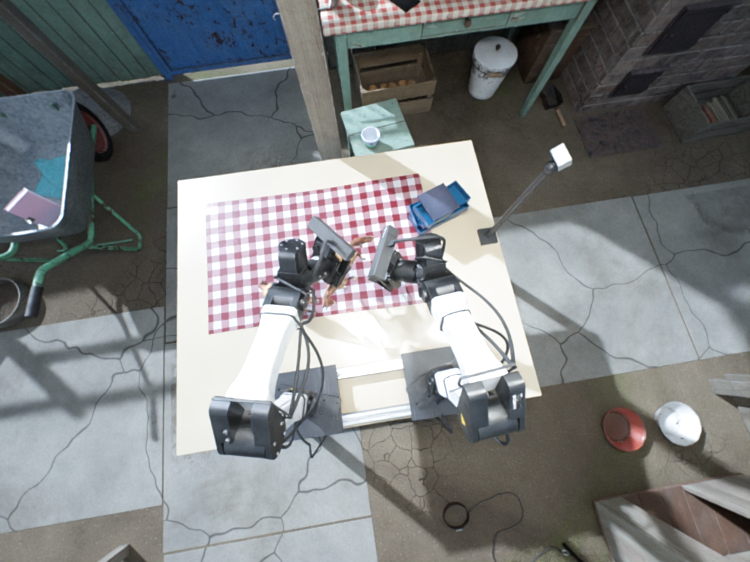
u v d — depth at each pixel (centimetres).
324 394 83.6
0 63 189.5
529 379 88.2
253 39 196.8
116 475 152.8
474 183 104.3
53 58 152.8
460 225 100.5
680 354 164.6
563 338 167.3
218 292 95.6
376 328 92.3
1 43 179.4
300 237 99.9
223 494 150.3
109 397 162.1
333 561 142.9
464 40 210.1
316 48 75.0
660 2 143.1
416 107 200.1
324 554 143.6
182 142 201.6
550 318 170.1
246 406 45.6
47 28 175.9
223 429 42.5
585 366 163.5
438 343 91.0
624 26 161.7
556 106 204.7
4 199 153.1
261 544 144.9
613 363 163.8
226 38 193.6
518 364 89.3
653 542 112.0
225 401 41.9
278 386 84.0
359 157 107.3
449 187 93.4
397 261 67.9
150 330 170.8
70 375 165.1
